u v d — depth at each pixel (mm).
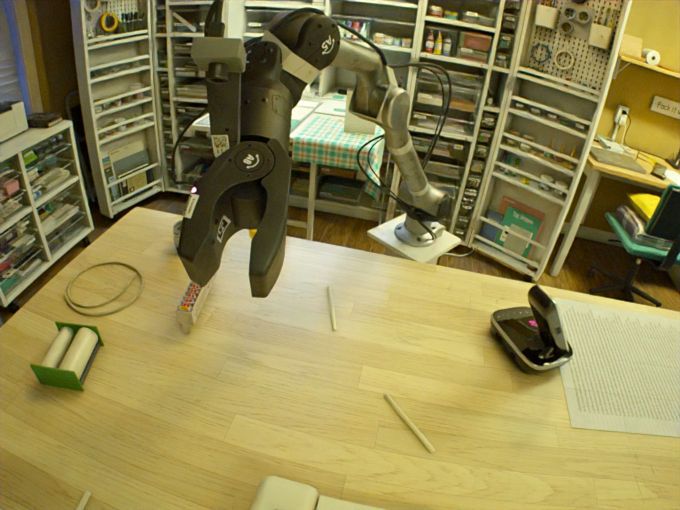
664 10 1871
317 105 2154
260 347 575
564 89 1703
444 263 2367
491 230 2333
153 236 778
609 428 479
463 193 2479
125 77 2183
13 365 476
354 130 1806
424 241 973
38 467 368
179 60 2270
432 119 2218
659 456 437
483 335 630
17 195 1671
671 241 1788
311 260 759
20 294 1790
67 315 575
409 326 636
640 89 2153
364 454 449
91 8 1764
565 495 402
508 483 420
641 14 1920
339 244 2439
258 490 336
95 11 1793
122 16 1956
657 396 523
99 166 2146
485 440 471
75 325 512
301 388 522
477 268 2352
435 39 2027
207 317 613
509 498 403
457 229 2393
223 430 458
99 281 651
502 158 2117
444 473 432
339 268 746
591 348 613
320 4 2057
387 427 483
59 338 494
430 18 1799
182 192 2659
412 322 644
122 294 632
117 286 647
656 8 1878
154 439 432
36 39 1813
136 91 2183
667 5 1853
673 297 2249
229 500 385
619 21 1404
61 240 2027
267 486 338
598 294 2226
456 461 446
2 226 1522
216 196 329
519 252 2252
